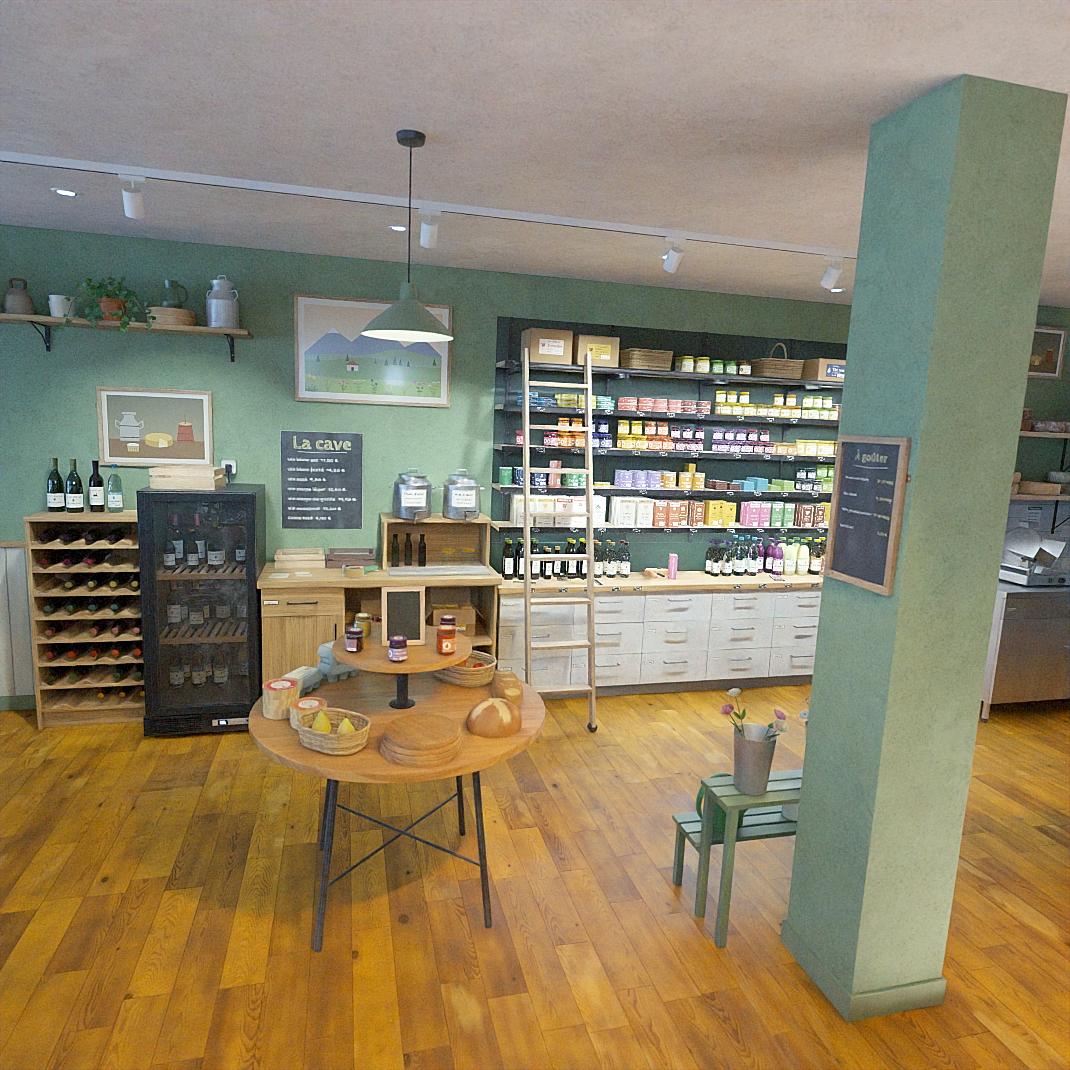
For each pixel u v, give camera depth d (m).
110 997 2.263
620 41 1.789
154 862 2.939
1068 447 5.265
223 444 4.392
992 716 4.866
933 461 2.040
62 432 4.167
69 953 2.436
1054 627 4.707
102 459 4.222
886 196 2.142
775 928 2.704
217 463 4.400
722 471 5.253
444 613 4.492
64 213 3.652
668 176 2.741
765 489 5.088
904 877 2.260
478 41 1.817
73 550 4.267
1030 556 4.648
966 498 2.089
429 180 2.904
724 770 3.937
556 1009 2.289
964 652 2.178
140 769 3.683
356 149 2.596
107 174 2.999
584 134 2.375
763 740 2.647
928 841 2.262
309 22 1.761
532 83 2.031
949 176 1.920
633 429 4.863
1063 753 4.333
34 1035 2.116
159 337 4.214
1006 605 4.577
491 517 4.875
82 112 2.367
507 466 4.833
